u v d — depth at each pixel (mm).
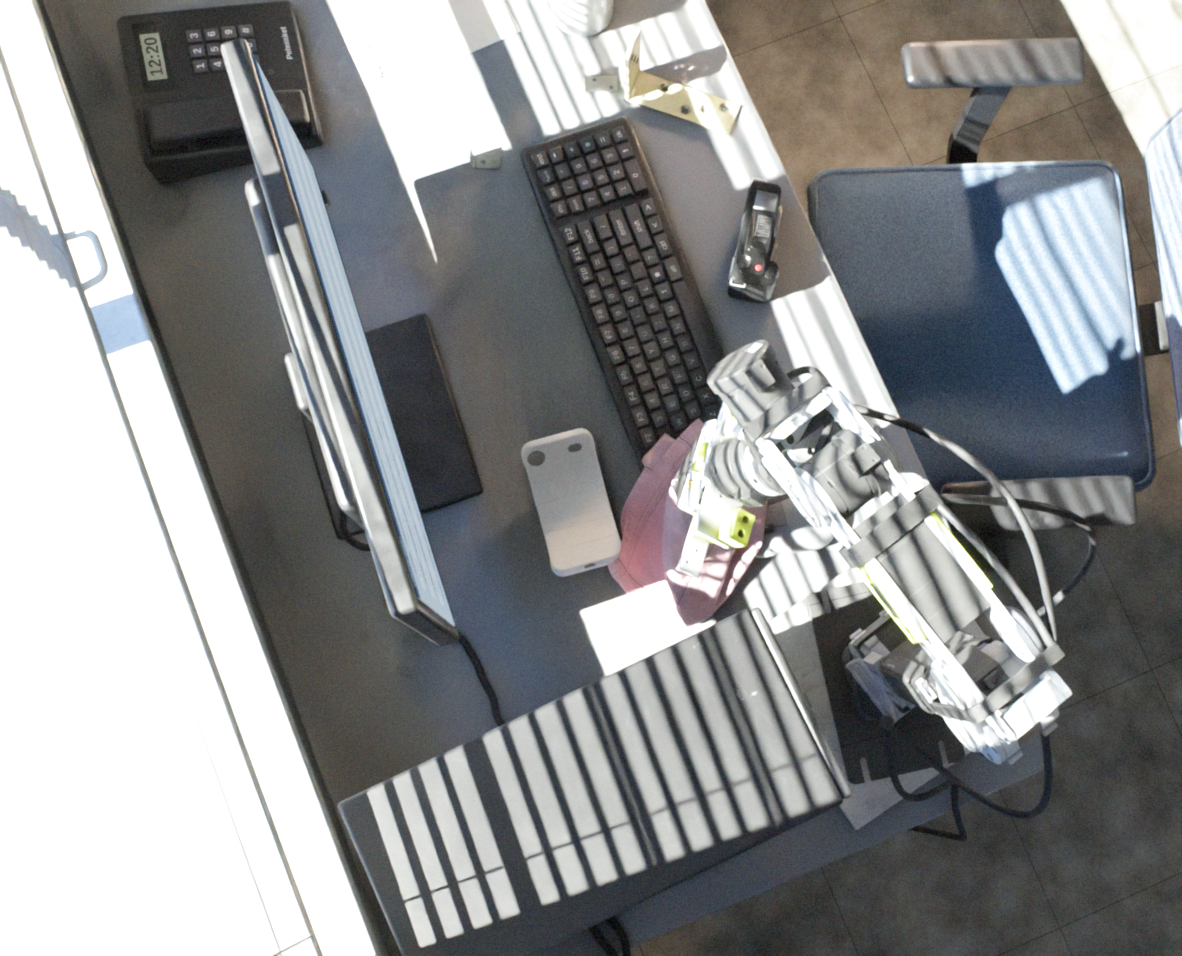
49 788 773
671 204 1733
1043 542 2396
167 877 896
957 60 1838
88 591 976
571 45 1773
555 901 1216
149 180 1749
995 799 2320
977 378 1970
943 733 1592
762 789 1230
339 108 1762
